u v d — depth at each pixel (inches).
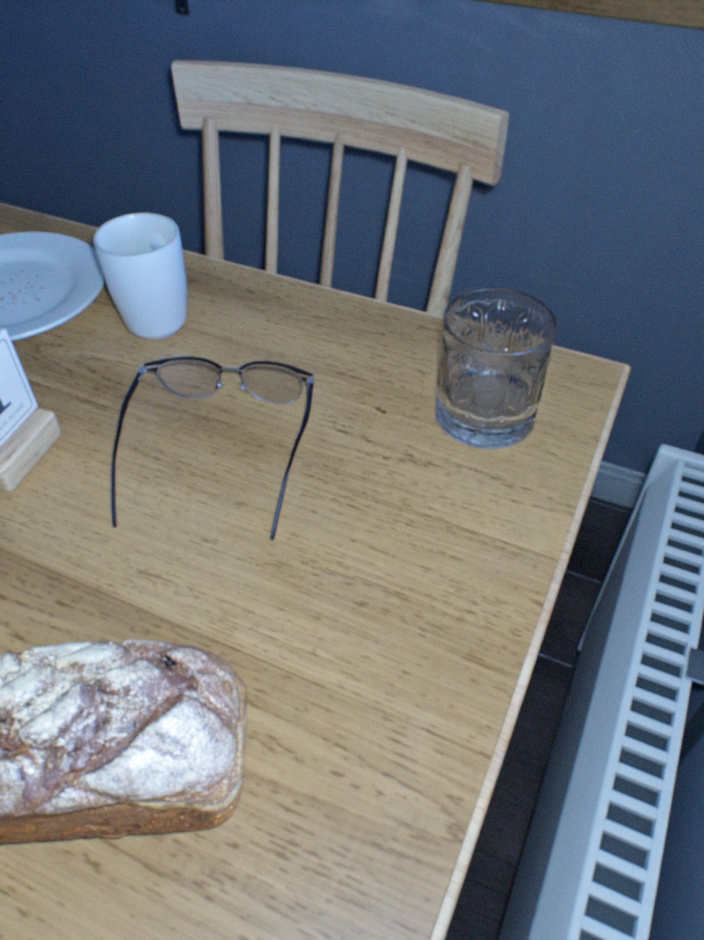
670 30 38.13
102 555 21.17
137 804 14.10
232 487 22.88
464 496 22.59
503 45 41.85
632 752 22.48
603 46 39.85
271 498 22.58
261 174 54.26
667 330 49.15
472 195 48.55
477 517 22.04
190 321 28.63
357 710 18.01
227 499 22.56
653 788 21.66
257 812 16.43
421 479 23.07
